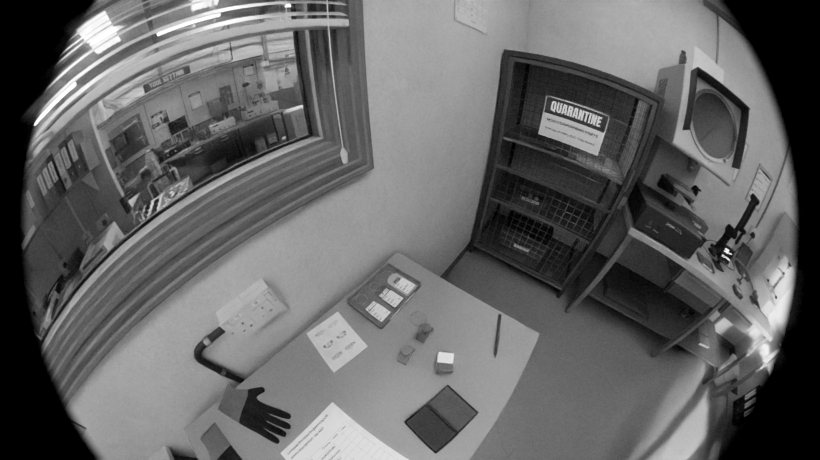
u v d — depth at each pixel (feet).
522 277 5.258
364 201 2.004
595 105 3.392
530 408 2.874
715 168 1.048
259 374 1.480
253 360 1.558
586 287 3.715
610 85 2.007
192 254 0.881
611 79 1.936
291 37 22.288
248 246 1.244
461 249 5.478
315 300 1.999
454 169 3.223
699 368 1.775
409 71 1.676
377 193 2.100
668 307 3.153
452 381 1.553
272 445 1.010
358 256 2.276
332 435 1.176
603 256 4.797
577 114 2.632
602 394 2.674
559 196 4.890
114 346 0.422
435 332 1.911
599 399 2.615
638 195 2.565
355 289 2.280
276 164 1.217
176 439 0.742
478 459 2.291
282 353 1.678
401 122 1.917
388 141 1.903
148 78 9.745
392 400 1.440
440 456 1.074
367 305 2.113
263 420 1.158
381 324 1.963
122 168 4.828
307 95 1.290
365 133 1.591
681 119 1.300
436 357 1.726
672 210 2.075
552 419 2.605
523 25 3.101
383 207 2.268
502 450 2.354
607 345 3.485
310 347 1.758
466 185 3.896
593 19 2.227
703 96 0.833
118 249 0.558
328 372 1.594
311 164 1.379
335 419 1.284
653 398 2.050
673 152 1.991
